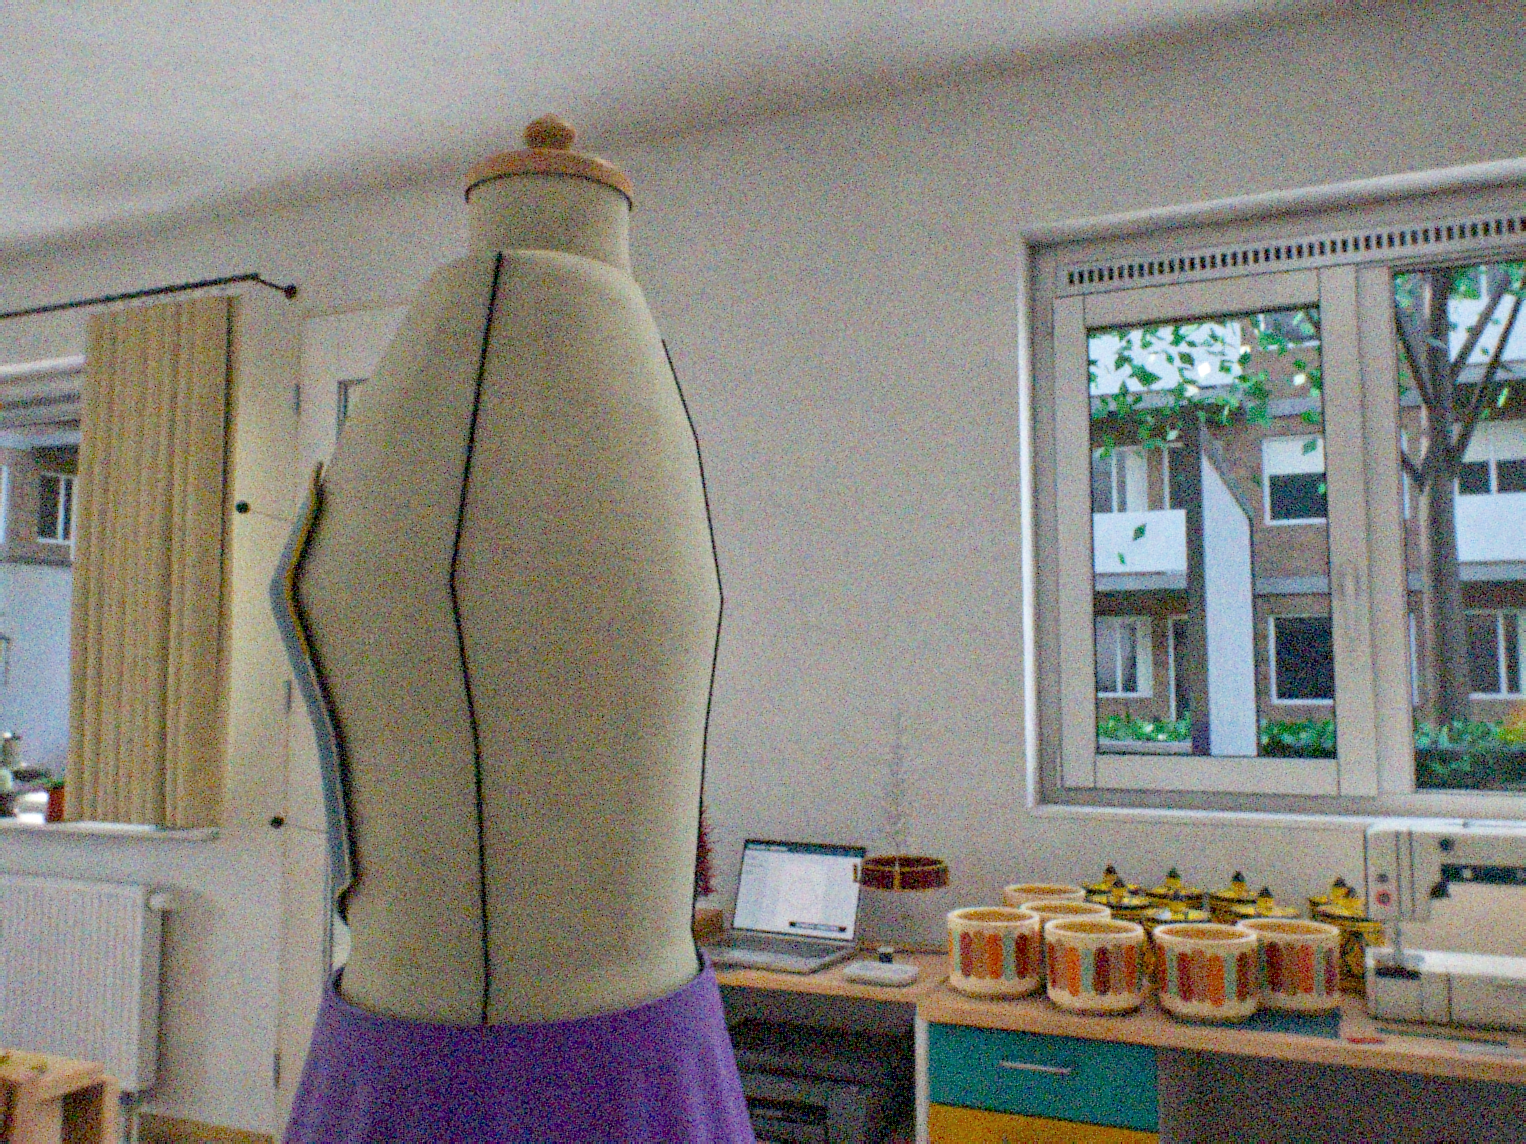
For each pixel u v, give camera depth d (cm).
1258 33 279.0
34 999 385.6
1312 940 216.1
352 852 71.8
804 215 318.0
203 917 375.8
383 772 68.6
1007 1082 220.6
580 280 69.2
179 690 362.0
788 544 312.8
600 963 70.0
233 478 363.9
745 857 298.9
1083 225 295.6
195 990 374.9
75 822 398.2
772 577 313.8
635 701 70.9
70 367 429.8
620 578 69.3
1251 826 267.3
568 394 68.1
